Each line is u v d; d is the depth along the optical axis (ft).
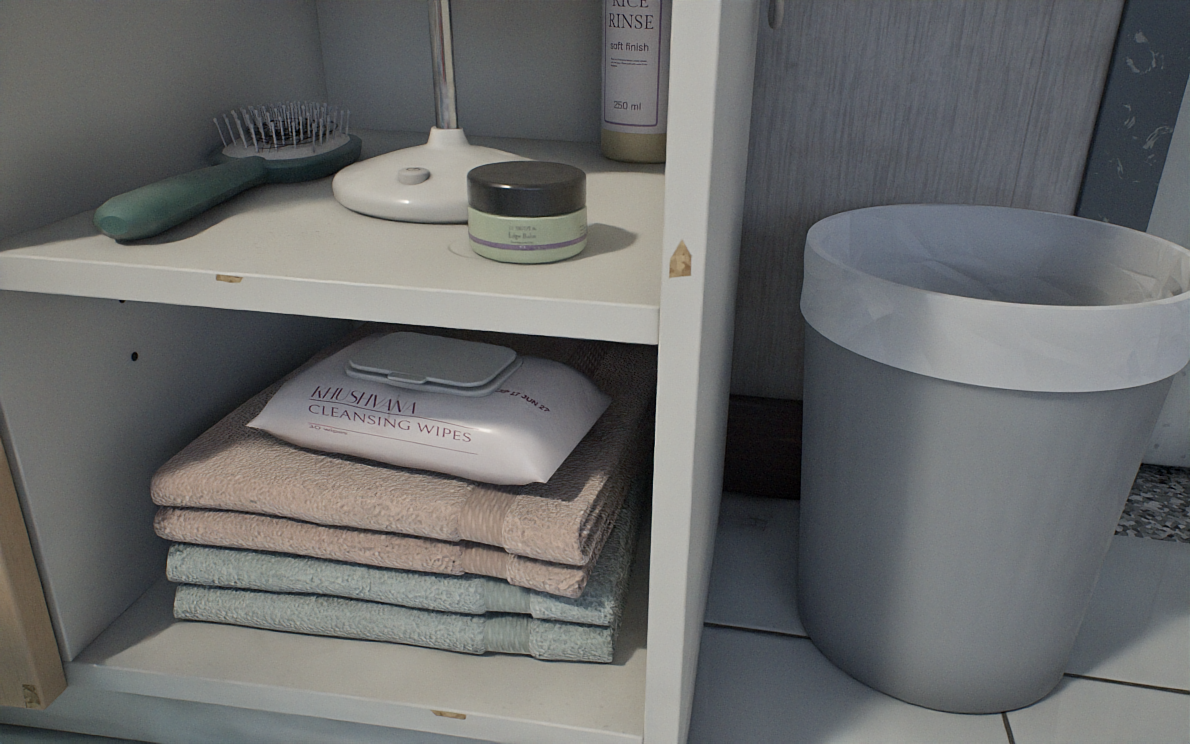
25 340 1.420
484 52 2.147
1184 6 1.936
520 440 1.452
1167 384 1.587
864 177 2.186
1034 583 1.674
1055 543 1.640
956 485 1.595
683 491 1.252
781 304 2.341
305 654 1.598
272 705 1.546
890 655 1.805
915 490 1.633
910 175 2.167
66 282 1.301
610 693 1.523
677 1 1.012
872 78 2.099
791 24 2.084
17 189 1.383
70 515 1.543
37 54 1.401
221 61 1.832
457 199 1.482
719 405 1.867
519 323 1.210
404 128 2.250
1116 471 1.614
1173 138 2.316
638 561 1.850
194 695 1.565
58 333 1.481
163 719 1.681
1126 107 2.023
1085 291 1.920
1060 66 2.030
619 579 1.615
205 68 1.785
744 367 2.425
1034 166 2.116
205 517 1.582
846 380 1.660
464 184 1.514
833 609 1.875
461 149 1.604
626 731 1.451
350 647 1.614
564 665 1.580
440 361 1.587
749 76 1.848
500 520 1.460
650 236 1.460
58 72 1.441
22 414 1.427
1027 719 1.817
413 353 1.617
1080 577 1.719
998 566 1.651
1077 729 1.799
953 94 2.085
